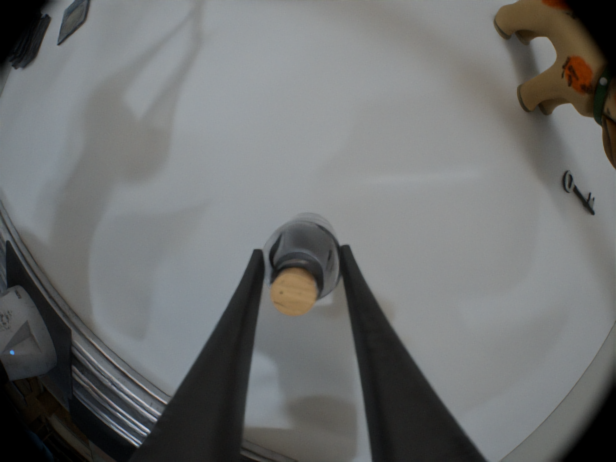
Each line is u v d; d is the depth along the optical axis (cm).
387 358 5.2
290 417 20.6
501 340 18.1
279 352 19.3
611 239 15.4
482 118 15.4
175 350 20.1
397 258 17.5
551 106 13.3
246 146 17.0
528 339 18.0
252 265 9.1
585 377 17.8
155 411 18.5
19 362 12.5
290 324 18.8
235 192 17.5
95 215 18.6
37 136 17.8
